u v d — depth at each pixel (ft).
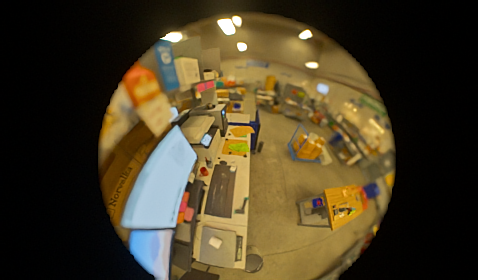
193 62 1.027
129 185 0.947
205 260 1.161
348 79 6.468
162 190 1.037
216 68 2.197
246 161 3.364
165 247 0.704
